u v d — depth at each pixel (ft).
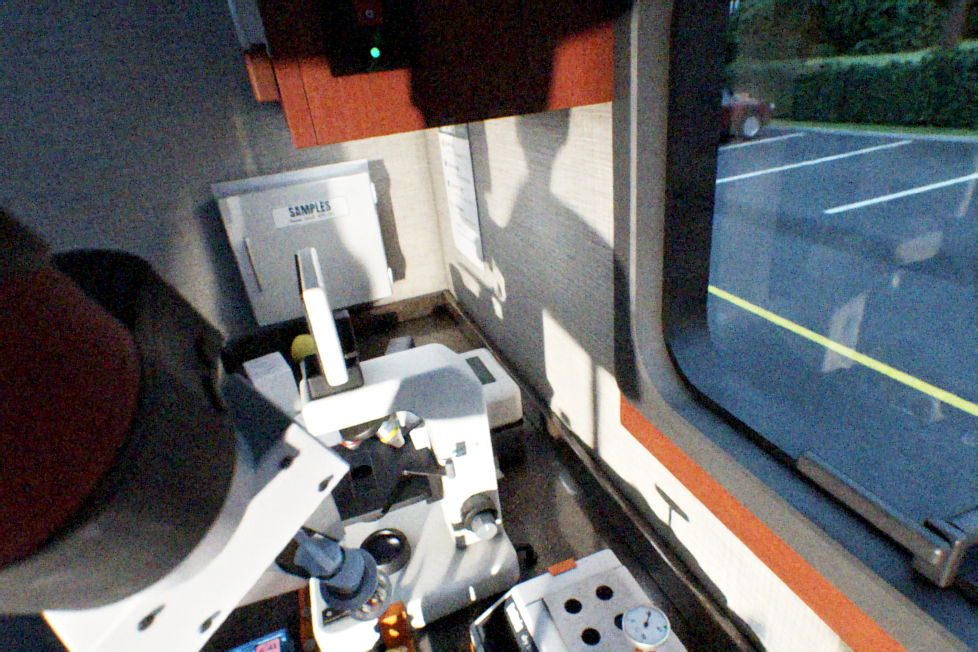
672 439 1.945
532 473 2.972
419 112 1.565
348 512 1.946
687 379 1.988
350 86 1.476
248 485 0.662
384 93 1.513
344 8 1.386
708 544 1.949
